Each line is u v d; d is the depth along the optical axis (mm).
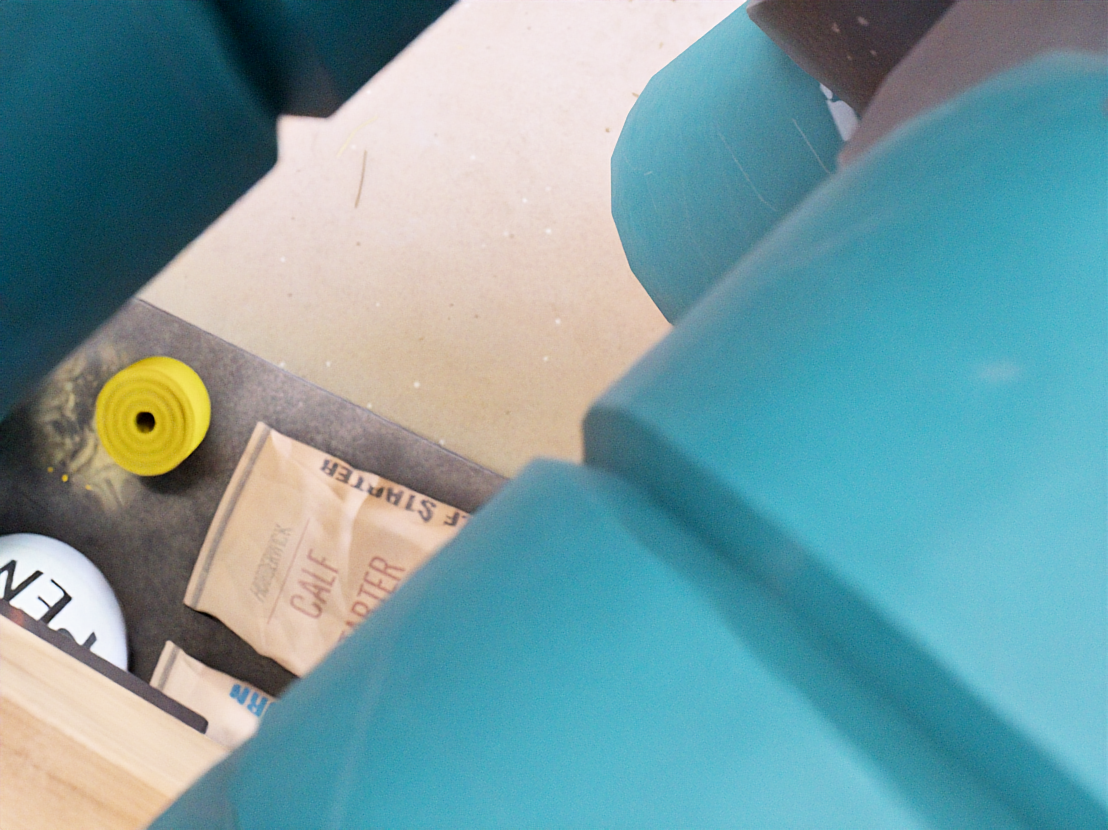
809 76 72
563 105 1220
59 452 1126
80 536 1118
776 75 75
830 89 70
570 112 1218
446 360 1246
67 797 392
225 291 1313
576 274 1213
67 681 417
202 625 1084
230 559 1032
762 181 76
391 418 1261
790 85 73
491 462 1232
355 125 1278
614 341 1202
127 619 1104
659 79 93
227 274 1313
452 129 1250
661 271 90
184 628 1089
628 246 94
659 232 88
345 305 1277
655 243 89
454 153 1249
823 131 71
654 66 1197
